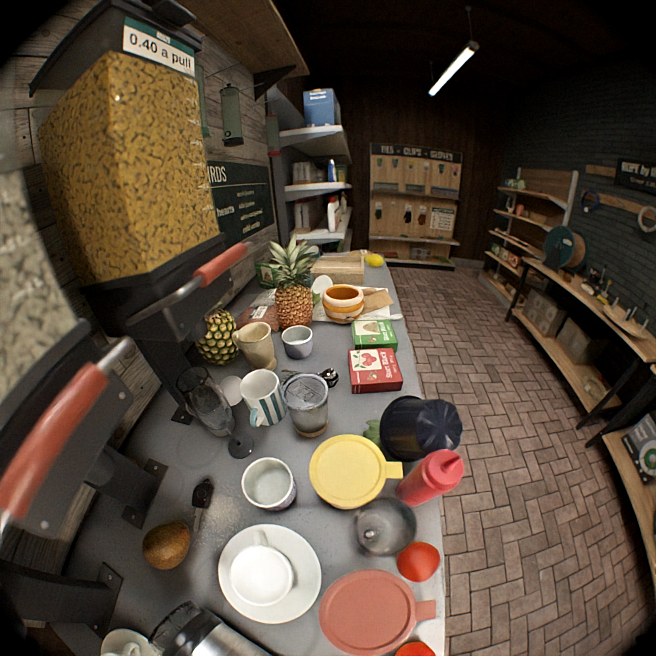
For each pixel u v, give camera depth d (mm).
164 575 187
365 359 556
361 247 3675
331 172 1209
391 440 323
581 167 1017
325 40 1105
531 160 1710
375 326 667
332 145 1420
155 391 492
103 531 209
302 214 1459
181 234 232
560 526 598
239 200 830
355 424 450
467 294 2719
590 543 430
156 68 91
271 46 425
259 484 338
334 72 1794
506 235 2348
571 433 1021
